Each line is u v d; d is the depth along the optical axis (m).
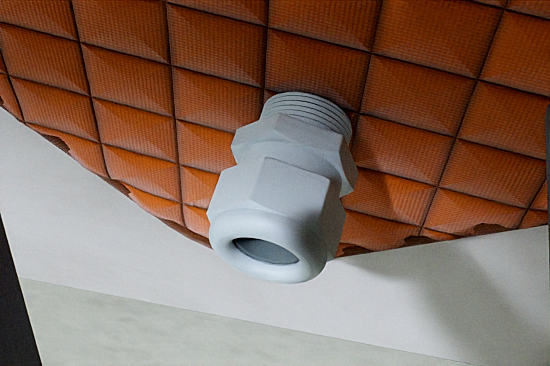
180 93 0.248
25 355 0.113
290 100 0.230
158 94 0.251
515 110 0.217
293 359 0.492
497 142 0.228
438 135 0.232
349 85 0.225
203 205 0.296
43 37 0.243
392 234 0.281
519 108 0.216
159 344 0.513
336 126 0.231
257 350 0.499
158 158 0.279
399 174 0.252
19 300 0.114
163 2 0.218
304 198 0.215
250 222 0.211
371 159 0.249
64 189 0.339
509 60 0.203
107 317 0.530
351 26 0.208
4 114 0.307
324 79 0.226
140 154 0.280
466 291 0.314
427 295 0.324
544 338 0.325
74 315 0.535
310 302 0.357
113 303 0.534
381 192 0.261
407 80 0.218
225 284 0.366
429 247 0.297
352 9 0.203
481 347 0.345
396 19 0.202
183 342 0.511
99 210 0.345
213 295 0.378
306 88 0.231
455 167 0.242
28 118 0.281
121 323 0.526
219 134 0.259
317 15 0.208
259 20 0.215
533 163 0.232
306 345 0.495
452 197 0.254
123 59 0.242
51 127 0.282
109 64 0.245
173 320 0.520
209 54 0.230
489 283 0.305
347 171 0.228
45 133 0.288
